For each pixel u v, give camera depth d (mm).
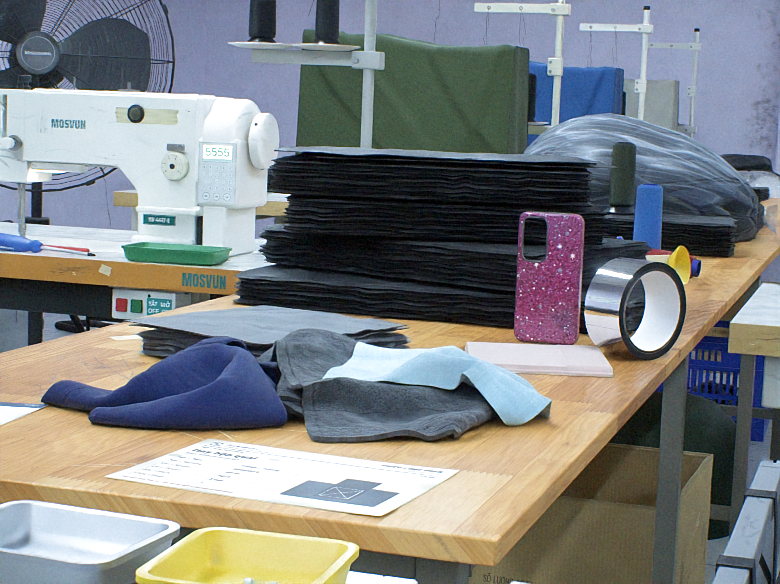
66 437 1220
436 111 4242
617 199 3162
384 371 1389
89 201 7580
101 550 901
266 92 8634
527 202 2005
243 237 2712
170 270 2514
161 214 2689
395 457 1195
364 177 2018
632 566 2782
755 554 1046
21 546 908
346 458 1182
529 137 5781
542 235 2016
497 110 4187
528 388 1338
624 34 8006
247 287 2053
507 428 1321
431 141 4246
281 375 1476
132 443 1208
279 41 8580
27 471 1105
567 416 1384
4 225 3147
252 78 8650
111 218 7808
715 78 7889
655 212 2848
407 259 2011
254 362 1315
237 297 2135
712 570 3588
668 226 3075
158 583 785
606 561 2796
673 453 2201
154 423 1251
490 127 4189
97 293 2701
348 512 1024
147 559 860
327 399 1311
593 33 8053
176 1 8329
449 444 1249
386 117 4270
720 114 7899
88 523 909
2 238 2631
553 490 1142
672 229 3065
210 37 8702
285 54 2938
